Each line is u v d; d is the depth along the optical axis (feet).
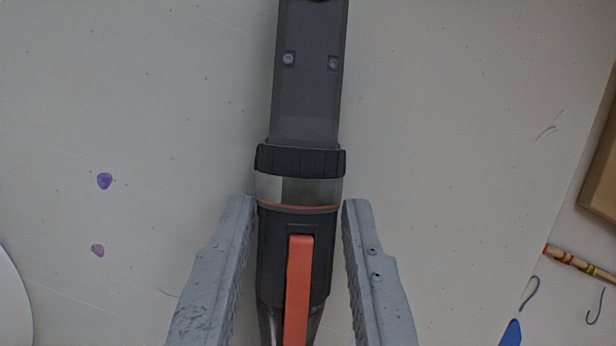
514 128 0.578
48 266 0.471
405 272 0.569
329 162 0.408
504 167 0.582
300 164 0.395
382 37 0.522
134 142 0.476
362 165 0.537
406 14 0.525
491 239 0.592
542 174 0.598
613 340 1.123
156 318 0.506
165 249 0.499
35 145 0.452
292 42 0.414
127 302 0.496
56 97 0.451
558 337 1.064
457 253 0.583
